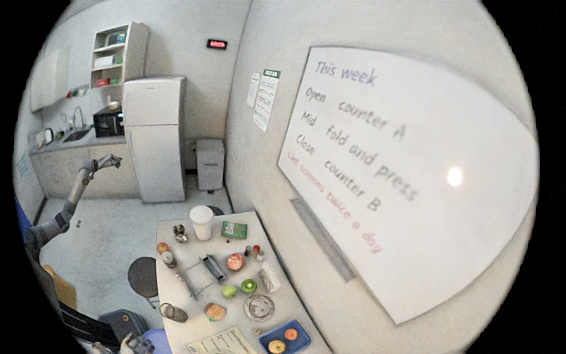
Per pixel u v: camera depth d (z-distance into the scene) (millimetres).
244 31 1515
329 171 536
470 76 112
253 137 1212
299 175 693
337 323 450
